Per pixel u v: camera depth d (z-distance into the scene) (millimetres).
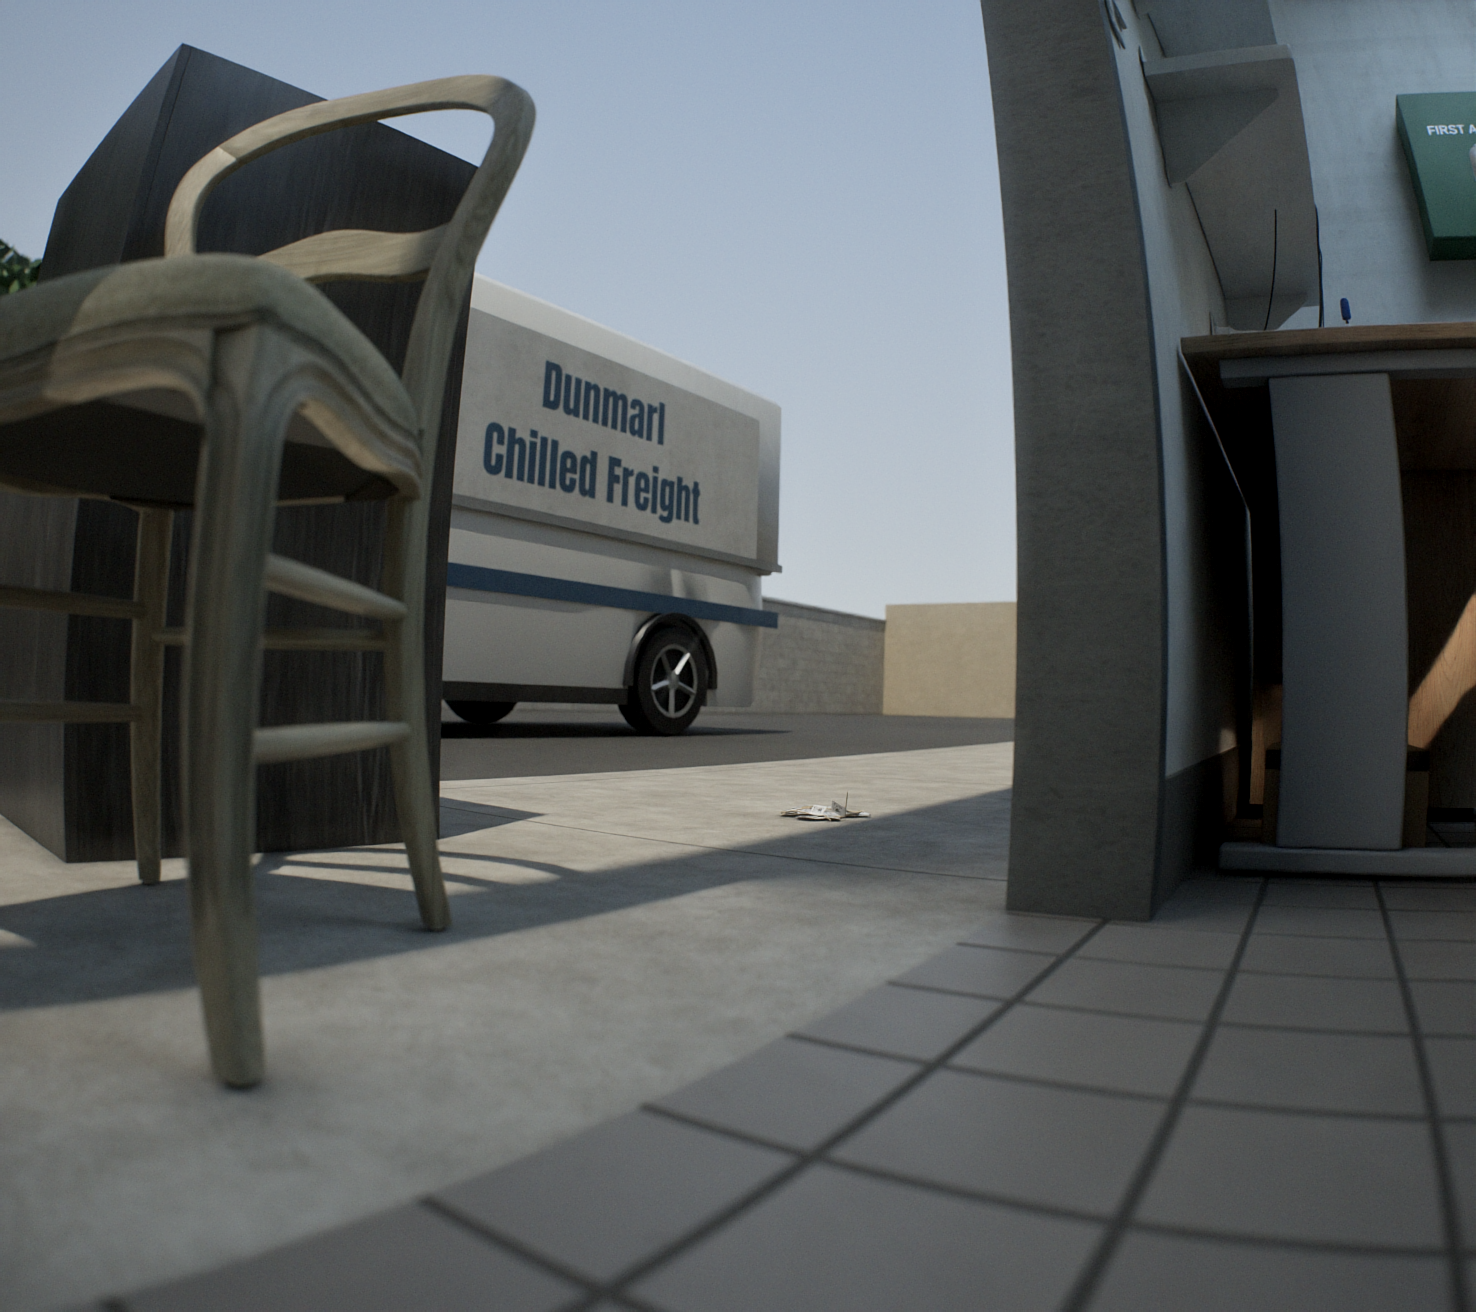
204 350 494
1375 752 1085
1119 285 985
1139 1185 386
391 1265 309
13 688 1160
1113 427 988
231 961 475
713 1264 334
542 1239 346
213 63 1058
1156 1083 508
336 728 669
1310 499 1150
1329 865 1101
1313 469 1148
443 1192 377
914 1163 427
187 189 947
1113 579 983
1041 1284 309
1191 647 1221
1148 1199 368
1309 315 2205
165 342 495
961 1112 489
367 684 1336
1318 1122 420
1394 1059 487
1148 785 949
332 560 1287
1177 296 1297
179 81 1021
